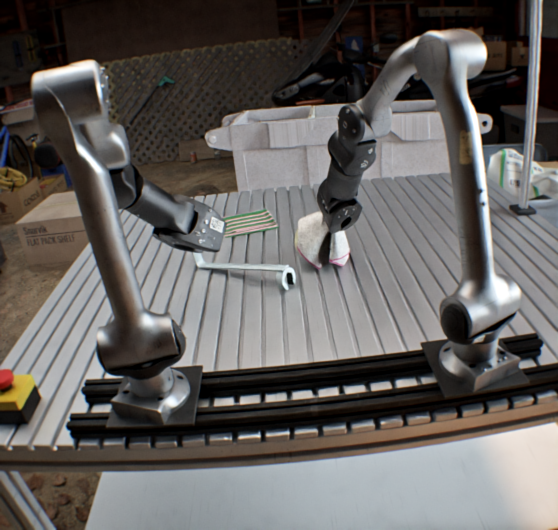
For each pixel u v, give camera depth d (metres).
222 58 4.975
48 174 4.773
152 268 1.179
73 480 1.464
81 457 0.671
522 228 1.196
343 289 1.008
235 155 2.231
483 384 0.649
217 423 0.660
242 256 1.194
